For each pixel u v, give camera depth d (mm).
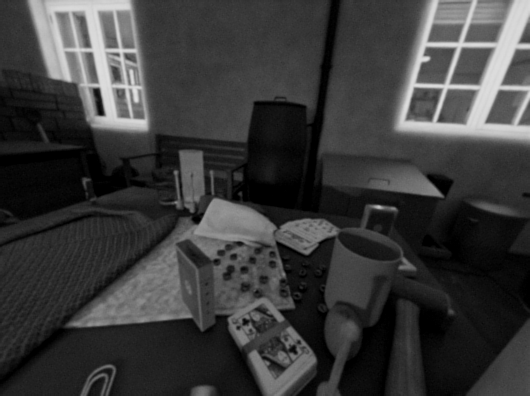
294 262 370
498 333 1112
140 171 2505
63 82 2123
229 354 215
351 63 1700
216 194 2176
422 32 1545
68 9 2147
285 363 196
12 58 2343
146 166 2462
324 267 354
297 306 280
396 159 1874
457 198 1878
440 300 257
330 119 1875
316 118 1821
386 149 1863
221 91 1990
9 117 1791
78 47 2271
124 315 244
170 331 234
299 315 266
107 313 245
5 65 2394
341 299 242
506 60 1589
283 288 295
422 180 1540
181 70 2002
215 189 1783
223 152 2104
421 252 1781
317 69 1765
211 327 242
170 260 344
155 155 2253
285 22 1699
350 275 226
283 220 533
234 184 1970
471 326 270
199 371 199
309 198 2096
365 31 1612
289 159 1566
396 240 476
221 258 359
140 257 333
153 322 243
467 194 1850
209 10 1783
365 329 254
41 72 2327
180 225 460
